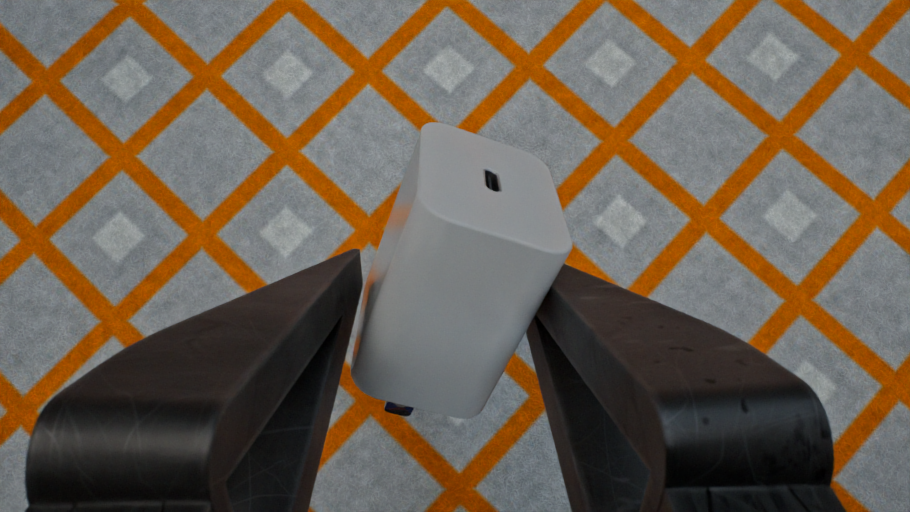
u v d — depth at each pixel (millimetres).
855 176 222
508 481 209
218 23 234
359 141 227
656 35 231
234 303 105
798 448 72
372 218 222
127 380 77
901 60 228
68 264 221
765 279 217
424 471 209
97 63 232
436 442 211
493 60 230
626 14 232
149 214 223
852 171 223
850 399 211
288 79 230
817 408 74
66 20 235
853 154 223
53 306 219
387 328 117
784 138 225
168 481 69
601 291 112
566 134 226
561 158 225
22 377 216
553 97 228
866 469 208
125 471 69
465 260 108
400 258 112
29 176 226
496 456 210
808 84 227
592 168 224
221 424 72
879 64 228
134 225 223
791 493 73
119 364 81
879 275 217
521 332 120
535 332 130
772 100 227
